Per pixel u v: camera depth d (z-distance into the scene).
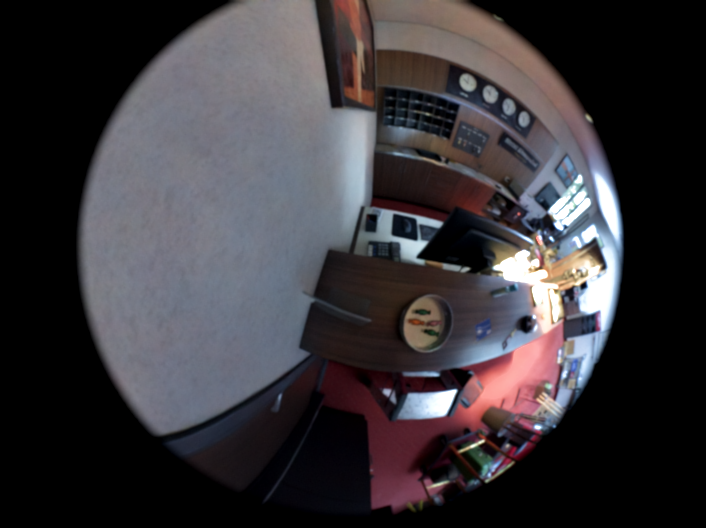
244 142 0.060
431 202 1.668
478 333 0.174
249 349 0.090
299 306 0.229
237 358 0.069
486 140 0.622
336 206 0.362
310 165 0.179
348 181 0.434
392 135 1.244
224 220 0.069
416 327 0.227
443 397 0.215
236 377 0.056
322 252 0.320
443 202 1.566
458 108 0.462
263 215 0.116
